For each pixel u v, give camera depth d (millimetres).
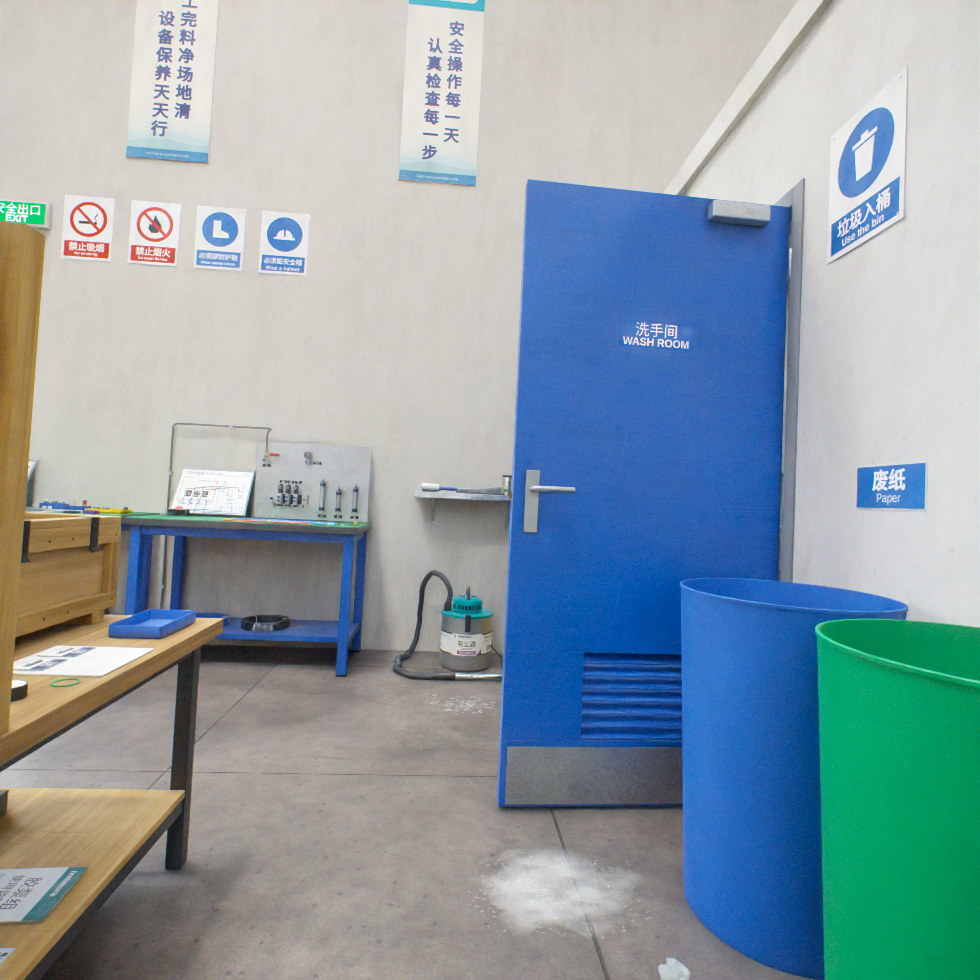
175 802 1428
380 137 3765
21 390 803
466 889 1452
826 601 1611
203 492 3529
